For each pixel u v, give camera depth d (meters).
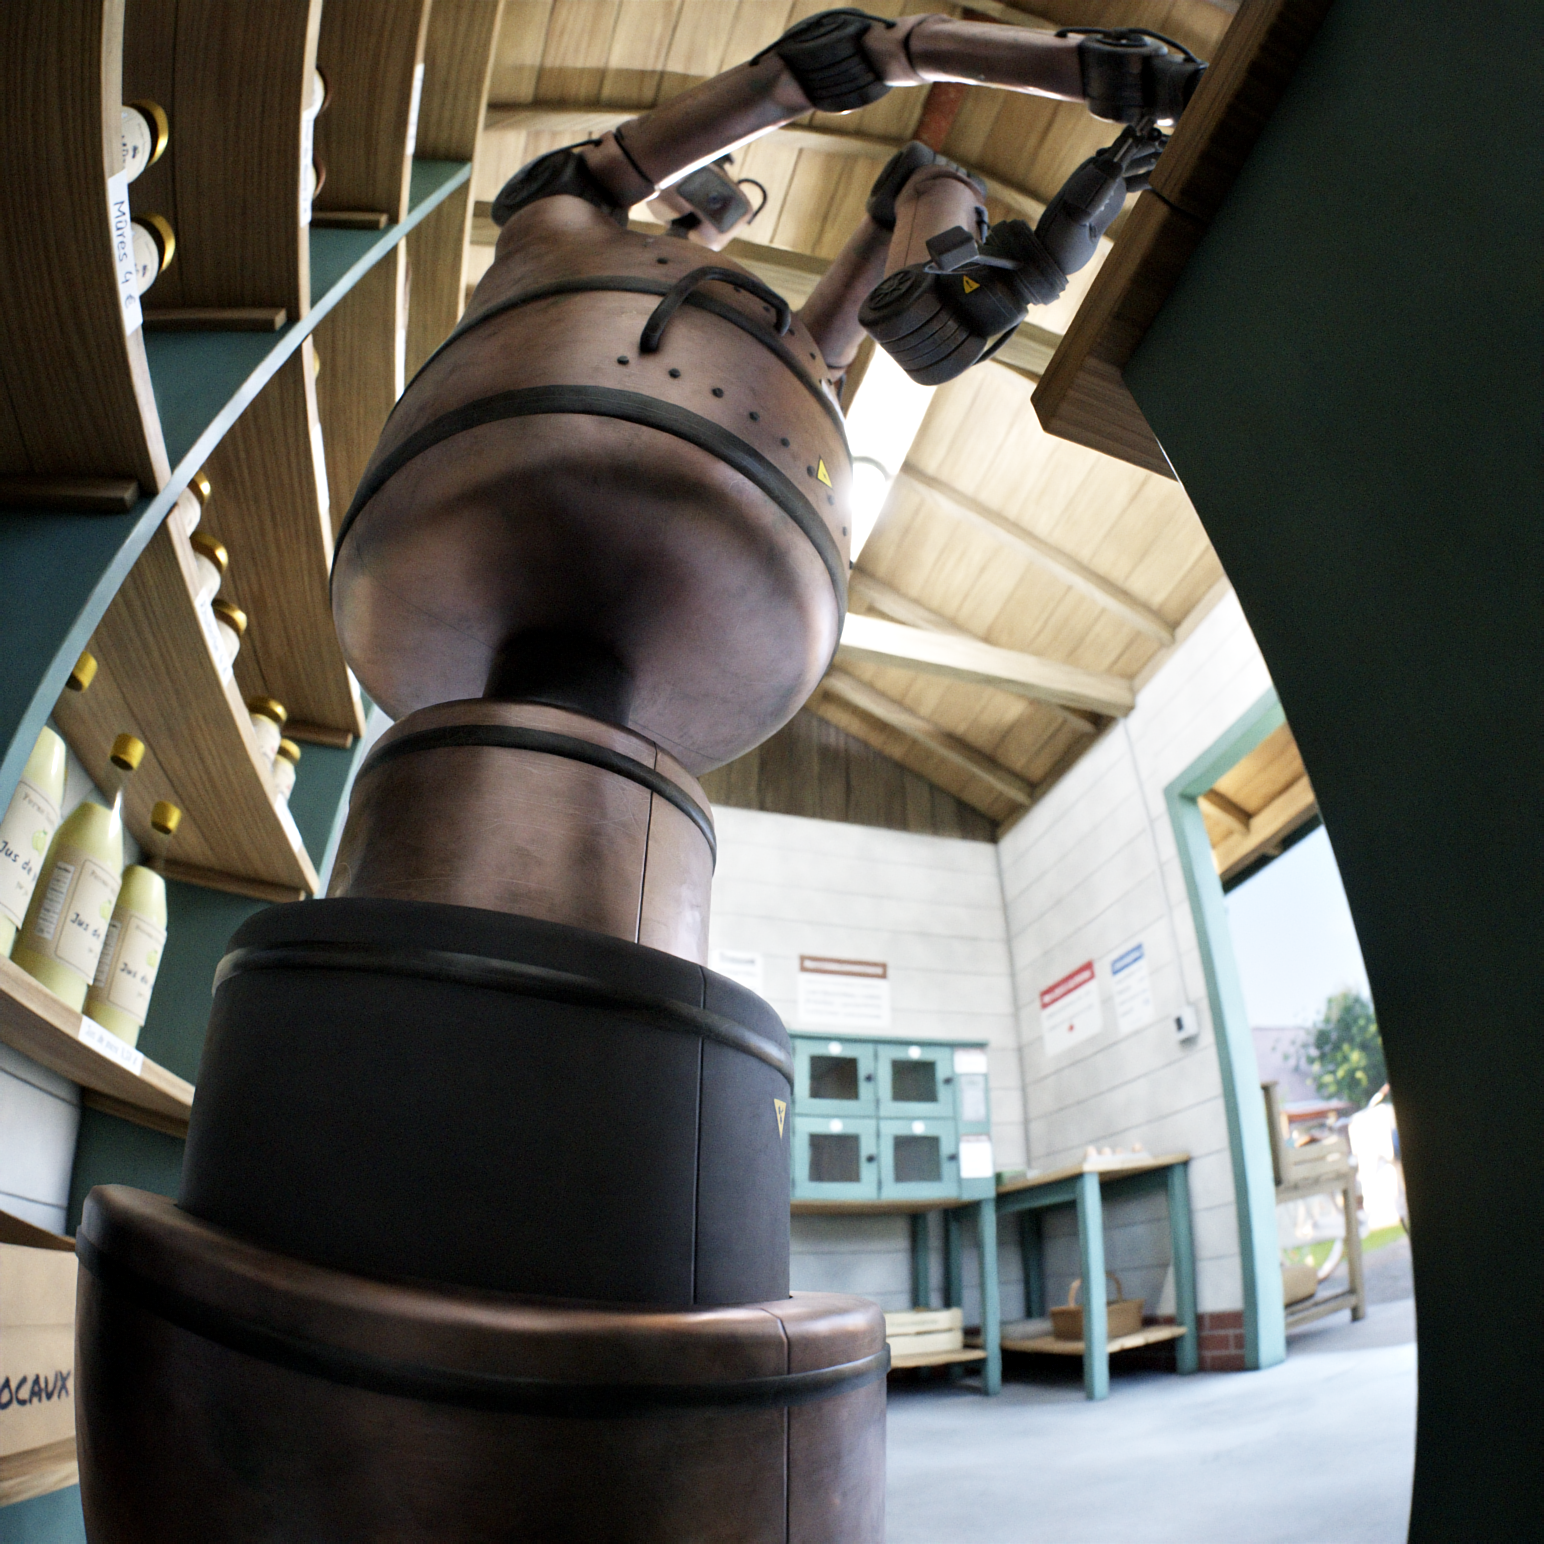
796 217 2.201
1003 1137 3.270
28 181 0.273
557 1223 0.247
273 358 0.667
